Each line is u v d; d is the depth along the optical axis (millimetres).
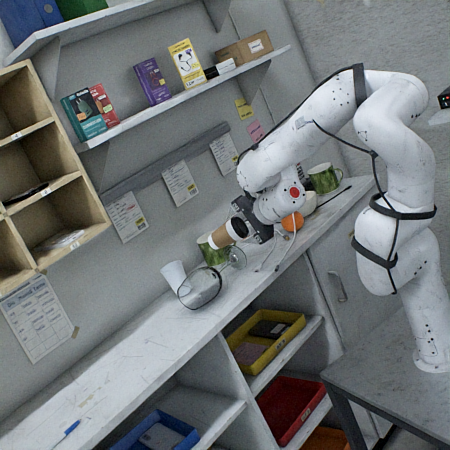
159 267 1632
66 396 1266
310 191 1763
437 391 1036
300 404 1705
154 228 1626
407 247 1000
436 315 1047
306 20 2066
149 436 1412
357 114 868
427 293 1032
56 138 1203
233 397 1446
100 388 1234
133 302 1564
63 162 1238
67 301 1424
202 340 1261
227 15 1873
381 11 1847
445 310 1051
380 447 1858
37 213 1368
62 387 1320
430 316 1049
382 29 1881
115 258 1530
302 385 1774
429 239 1014
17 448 1128
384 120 836
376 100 863
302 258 1572
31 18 1211
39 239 1369
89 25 1308
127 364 1291
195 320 1361
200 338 1259
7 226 1095
